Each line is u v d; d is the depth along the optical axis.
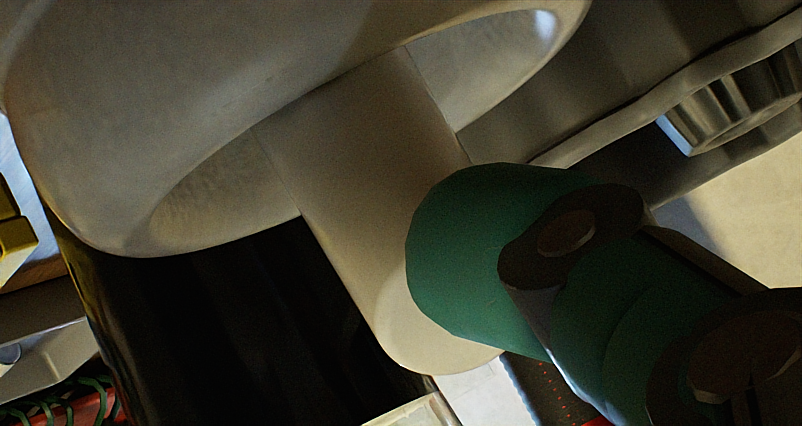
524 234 0.151
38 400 0.811
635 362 0.126
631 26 0.377
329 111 0.245
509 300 0.150
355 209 0.225
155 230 0.290
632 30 0.377
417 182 0.223
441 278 0.159
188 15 0.240
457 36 0.323
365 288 0.217
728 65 0.361
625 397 0.127
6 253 0.460
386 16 0.242
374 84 0.248
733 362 0.115
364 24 0.241
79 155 0.257
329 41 0.240
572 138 0.377
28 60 0.260
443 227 0.160
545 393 0.616
